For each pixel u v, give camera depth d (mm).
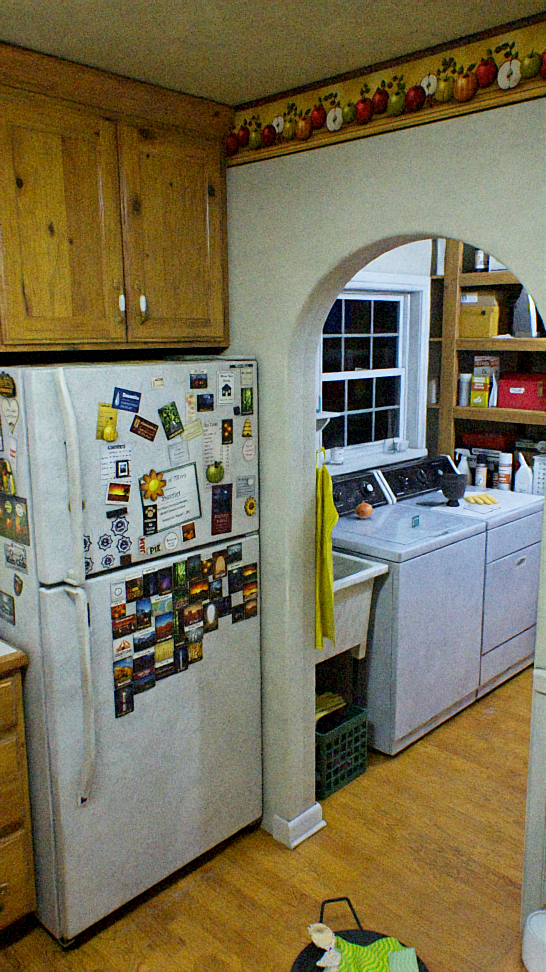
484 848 2706
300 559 2560
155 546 2251
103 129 2098
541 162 1751
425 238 2107
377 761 3241
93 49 1892
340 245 2177
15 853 2204
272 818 2763
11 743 2146
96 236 2133
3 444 2071
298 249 2287
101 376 2049
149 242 2260
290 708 2629
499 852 2686
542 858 2011
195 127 2329
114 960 2243
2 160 1912
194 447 2314
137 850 2368
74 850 2197
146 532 2225
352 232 2141
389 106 2002
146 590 2251
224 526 2445
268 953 2262
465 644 3536
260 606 2641
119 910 2431
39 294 2035
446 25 1755
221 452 2395
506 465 4237
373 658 3225
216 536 2428
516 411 4111
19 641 2179
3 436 2064
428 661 3318
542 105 1732
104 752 2226
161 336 2324
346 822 2846
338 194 2156
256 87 2183
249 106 2327
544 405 4093
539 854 2014
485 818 2869
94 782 2215
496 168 1827
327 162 2166
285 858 2657
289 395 2418
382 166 2043
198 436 2319
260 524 2580
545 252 1774
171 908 2436
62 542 2032
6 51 1861
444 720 3520
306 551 2577
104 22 1729
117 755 2261
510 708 3688
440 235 1963
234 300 2508
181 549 2333
